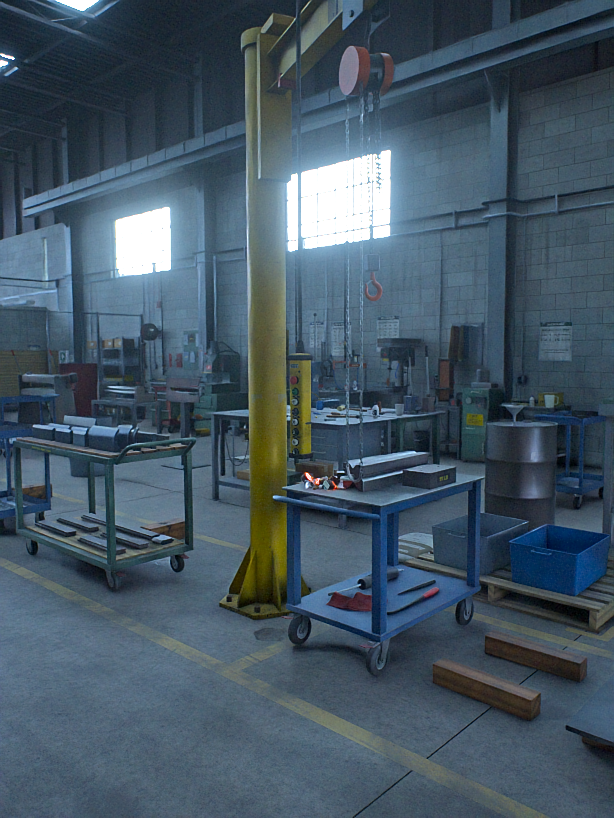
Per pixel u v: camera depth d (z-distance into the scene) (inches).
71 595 160.96
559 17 310.09
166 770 92.91
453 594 137.30
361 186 103.88
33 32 482.34
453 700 111.35
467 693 112.42
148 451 165.79
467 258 380.06
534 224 352.44
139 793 88.05
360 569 179.53
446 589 140.24
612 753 96.38
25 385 459.92
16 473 191.65
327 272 451.42
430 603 132.39
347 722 104.79
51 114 641.93
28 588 166.03
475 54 339.05
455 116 379.81
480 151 370.73
